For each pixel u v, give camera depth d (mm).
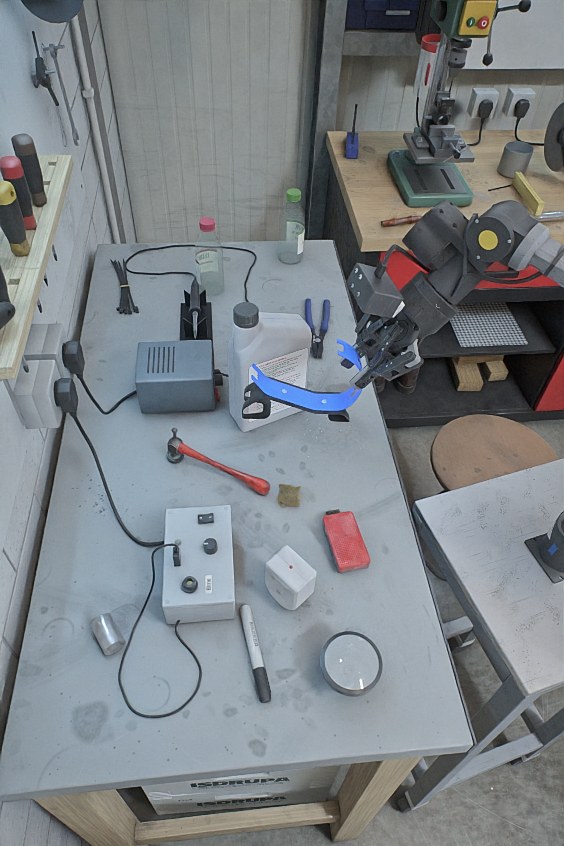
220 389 1202
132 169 2201
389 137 2005
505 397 2278
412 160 1815
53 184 955
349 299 1414
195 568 871
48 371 889
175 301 1383
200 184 2268
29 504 977
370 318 871
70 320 1306
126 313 1339
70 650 850
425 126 1714
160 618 886
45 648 851
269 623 887
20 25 991
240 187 2292
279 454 1098
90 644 857
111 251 1505
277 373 1054
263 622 887
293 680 835
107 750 770
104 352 1260
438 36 1517
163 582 855
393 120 2165
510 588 927
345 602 913
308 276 1469
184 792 1298
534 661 854
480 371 2368
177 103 2051
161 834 1246
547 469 1084
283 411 1138
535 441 1588
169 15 1865
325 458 1096
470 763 1367
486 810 1487
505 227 685
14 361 690
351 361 840
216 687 825
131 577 927
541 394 2179
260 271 1475
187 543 897
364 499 1039
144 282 1426
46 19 935
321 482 1060
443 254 773
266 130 2147
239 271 1471
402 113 2150
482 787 1519
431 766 1241
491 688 1678
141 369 1099
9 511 824
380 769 914
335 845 1428
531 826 1470
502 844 1444
